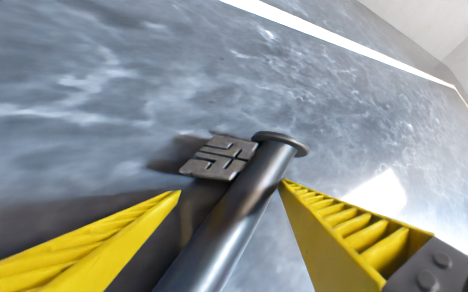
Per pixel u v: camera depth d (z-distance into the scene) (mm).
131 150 75
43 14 78
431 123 362
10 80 64
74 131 68
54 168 61
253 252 84
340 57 244
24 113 63
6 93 62
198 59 113
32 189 57
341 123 174
